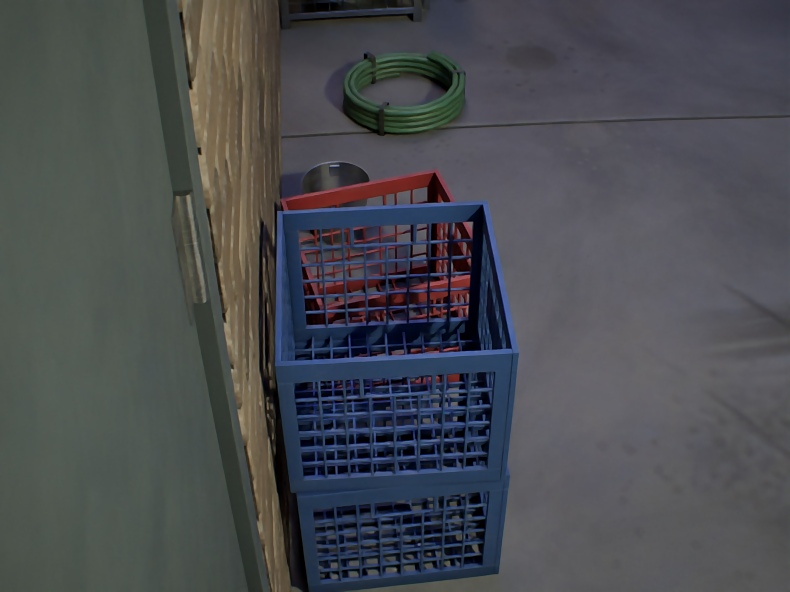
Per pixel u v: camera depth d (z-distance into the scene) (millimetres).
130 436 608
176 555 737
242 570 1191
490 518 1759
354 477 1647
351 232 1736
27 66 426
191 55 885
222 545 1019
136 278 663
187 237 876
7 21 397
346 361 1475
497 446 1621
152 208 740
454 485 1685
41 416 422
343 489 1664
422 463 1696
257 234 1646
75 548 458
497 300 1636
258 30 1932
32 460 403
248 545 1187
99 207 562
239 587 1142
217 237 1021
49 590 409
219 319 983
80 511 473
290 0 3253
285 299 1700
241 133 1405
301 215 1705
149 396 682
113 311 584
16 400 388
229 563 1066
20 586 371
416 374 1500
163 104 797
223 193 1134
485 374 1799
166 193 811
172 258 825
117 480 561
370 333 1893
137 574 592
